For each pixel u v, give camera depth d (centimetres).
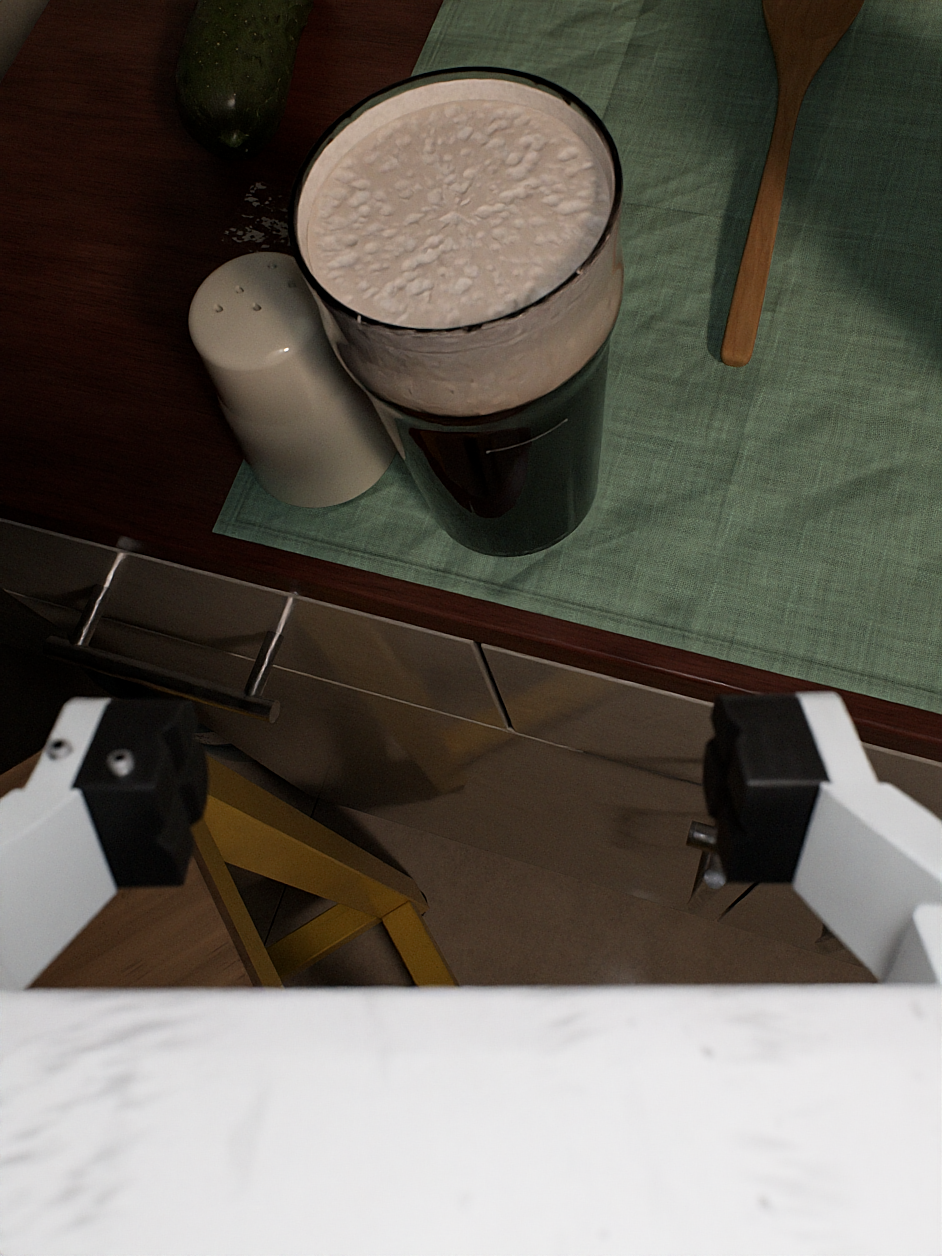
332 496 38.9
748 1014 8.0
